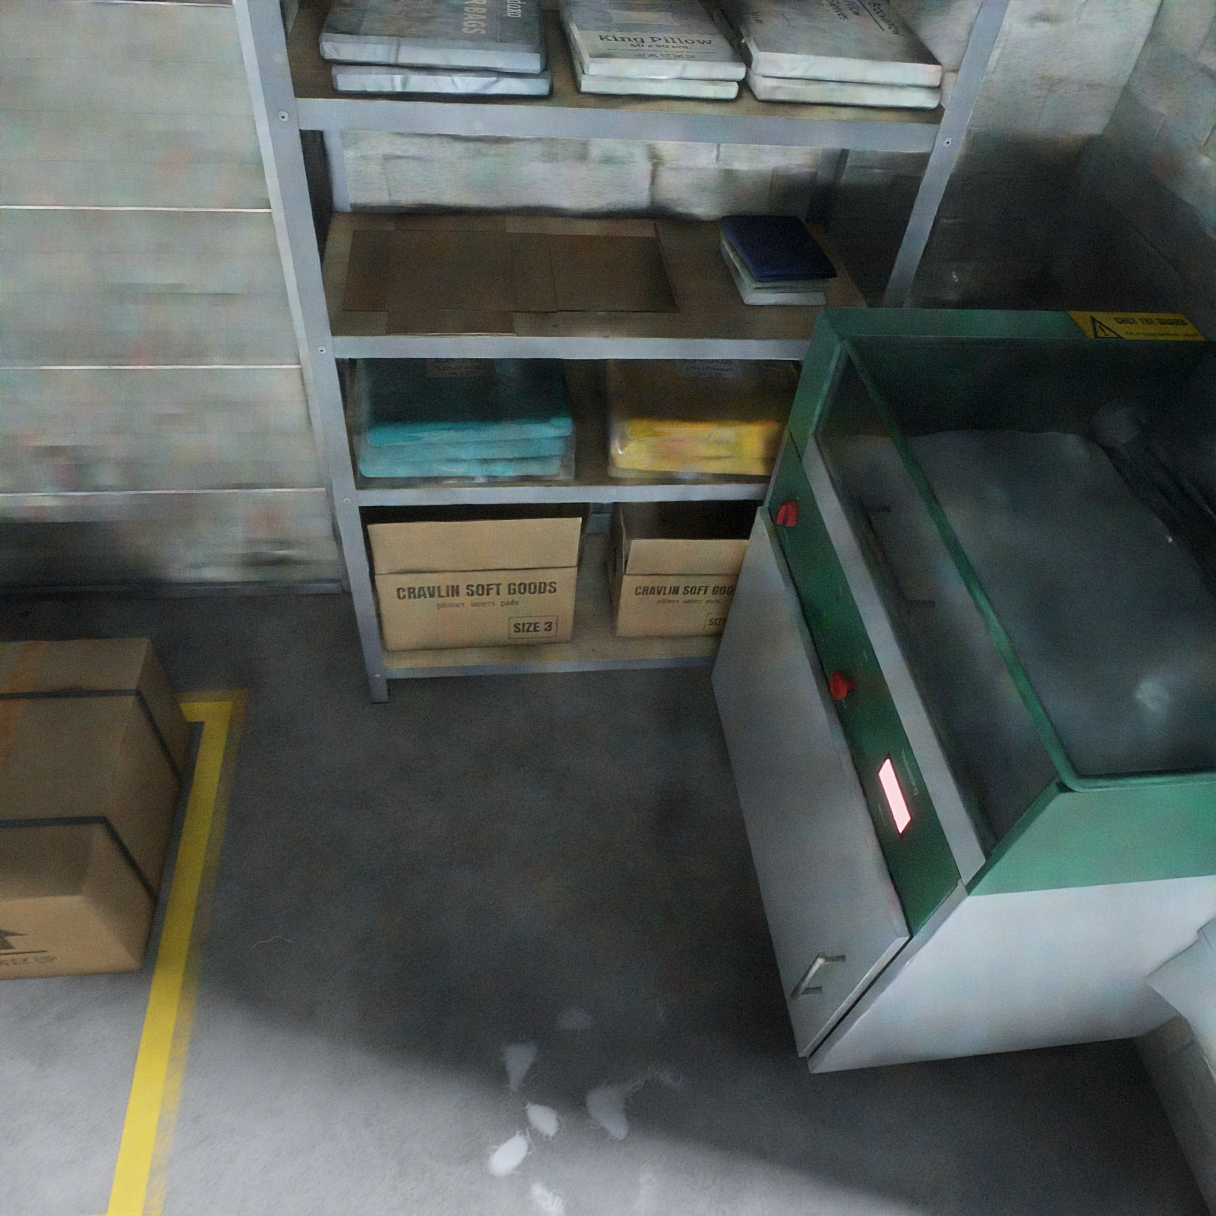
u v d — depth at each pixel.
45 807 1.457
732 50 1.208
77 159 1.468
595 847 1.836
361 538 1.648
